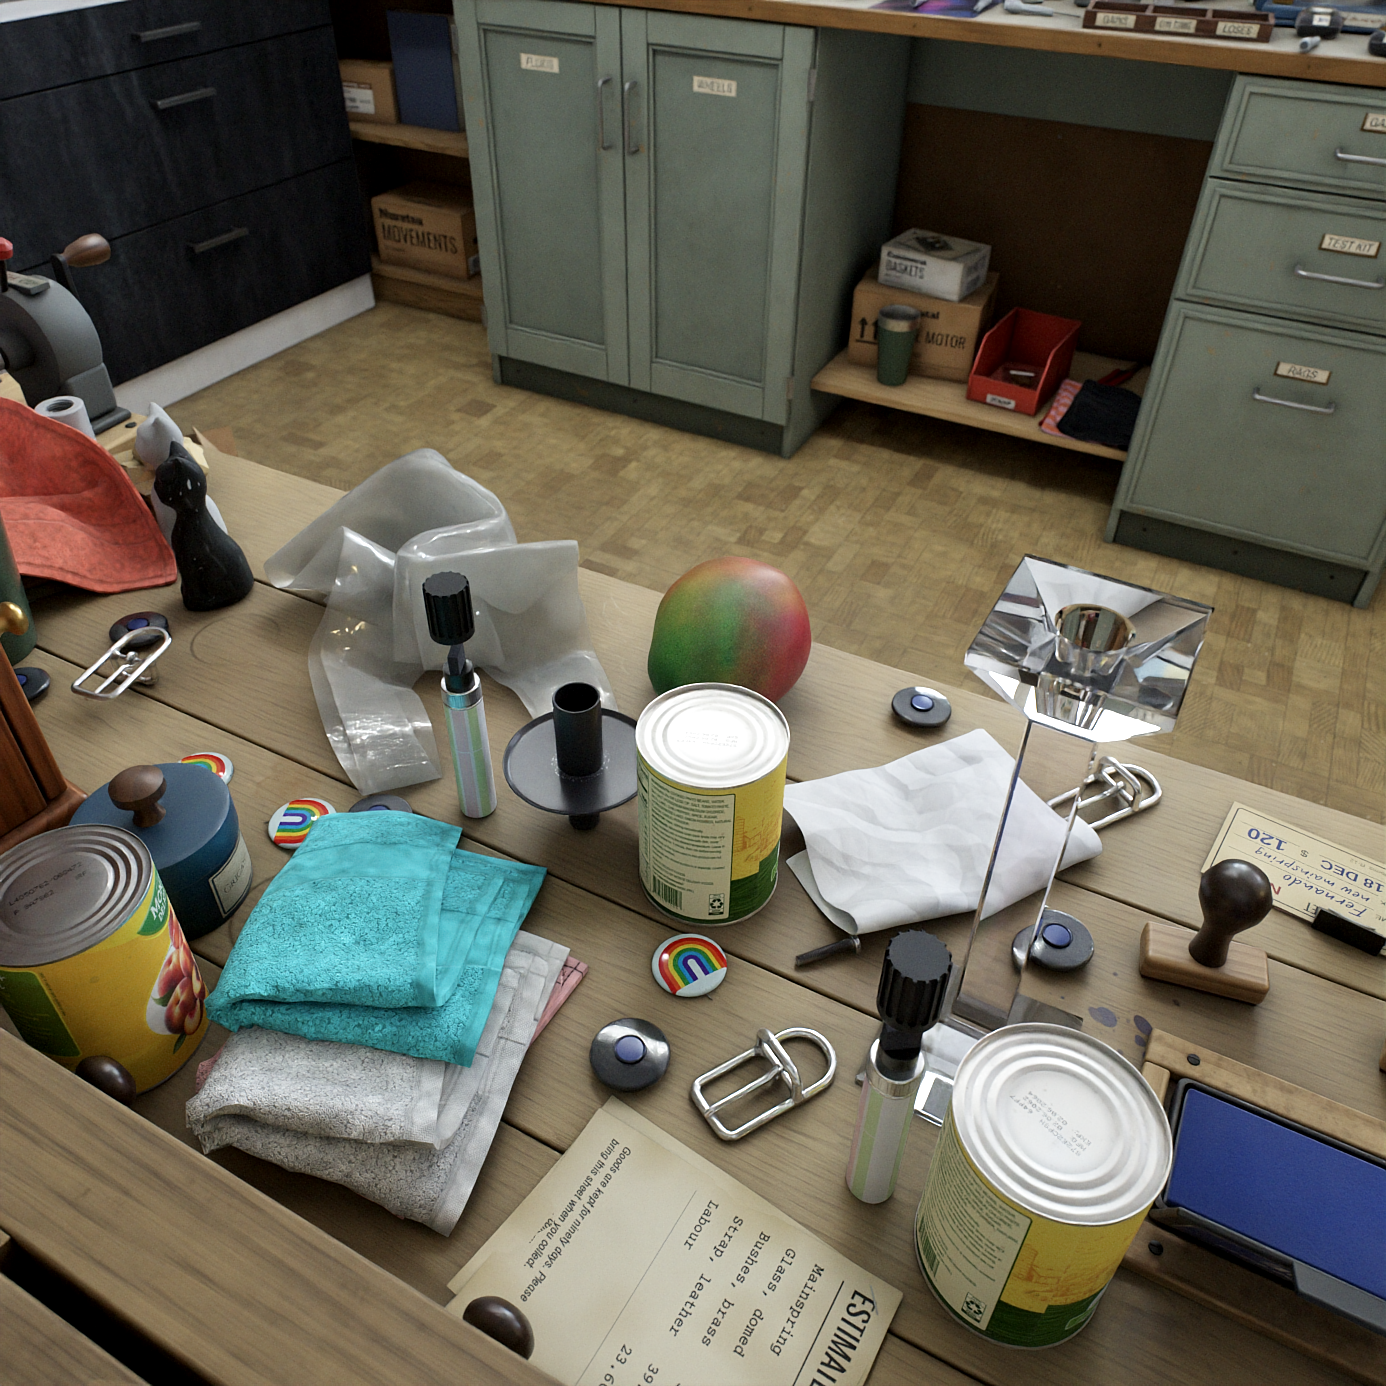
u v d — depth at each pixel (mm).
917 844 634
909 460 2521
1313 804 665
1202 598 2122
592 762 608
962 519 2331
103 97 2310
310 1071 484
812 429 2600
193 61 2455
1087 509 2366
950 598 2116
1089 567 2199
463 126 2915
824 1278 456
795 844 638
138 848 498
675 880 577
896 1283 457
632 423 2647
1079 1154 396
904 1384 429
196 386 2755
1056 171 2433
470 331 3051
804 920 597
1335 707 1885
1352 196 1748
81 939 461
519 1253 462
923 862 622
